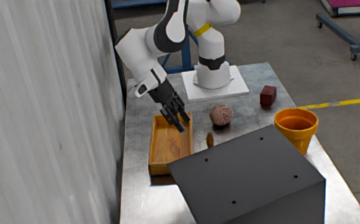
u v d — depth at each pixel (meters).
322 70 3.804
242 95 1.779
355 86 3.505
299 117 1.428
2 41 0.575
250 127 1.568
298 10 5.246
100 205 1.116
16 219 0.545
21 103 0.599
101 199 1.135
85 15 1.220
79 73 1.027
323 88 3.523
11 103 0.569
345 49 4.144
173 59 4.300
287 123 1.439
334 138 2.915
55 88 0.757
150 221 1.203
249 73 1.949
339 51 4.117
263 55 4.192
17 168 0.520
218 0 1.610
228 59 4.183
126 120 1.688
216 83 1.812
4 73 0.550
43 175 0.657
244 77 1.919
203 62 1.781
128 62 1.217
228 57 4.224
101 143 1.150
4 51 0.577
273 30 4.744
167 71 3.743
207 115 1.666
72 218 0.809
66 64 0.922
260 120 1.602
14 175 0.521
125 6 5.443
